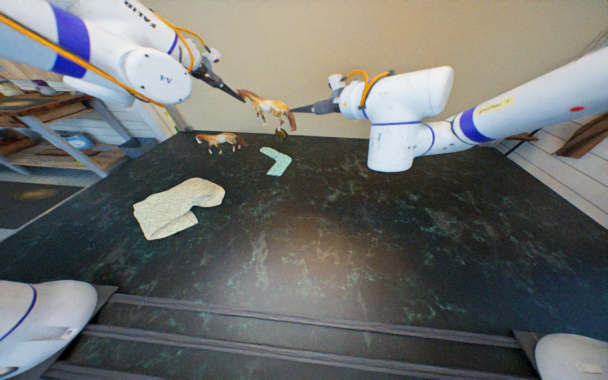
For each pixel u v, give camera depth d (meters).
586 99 0.235
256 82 0.944
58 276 0.491
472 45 0.746
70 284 0.417
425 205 0.714
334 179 0.834
